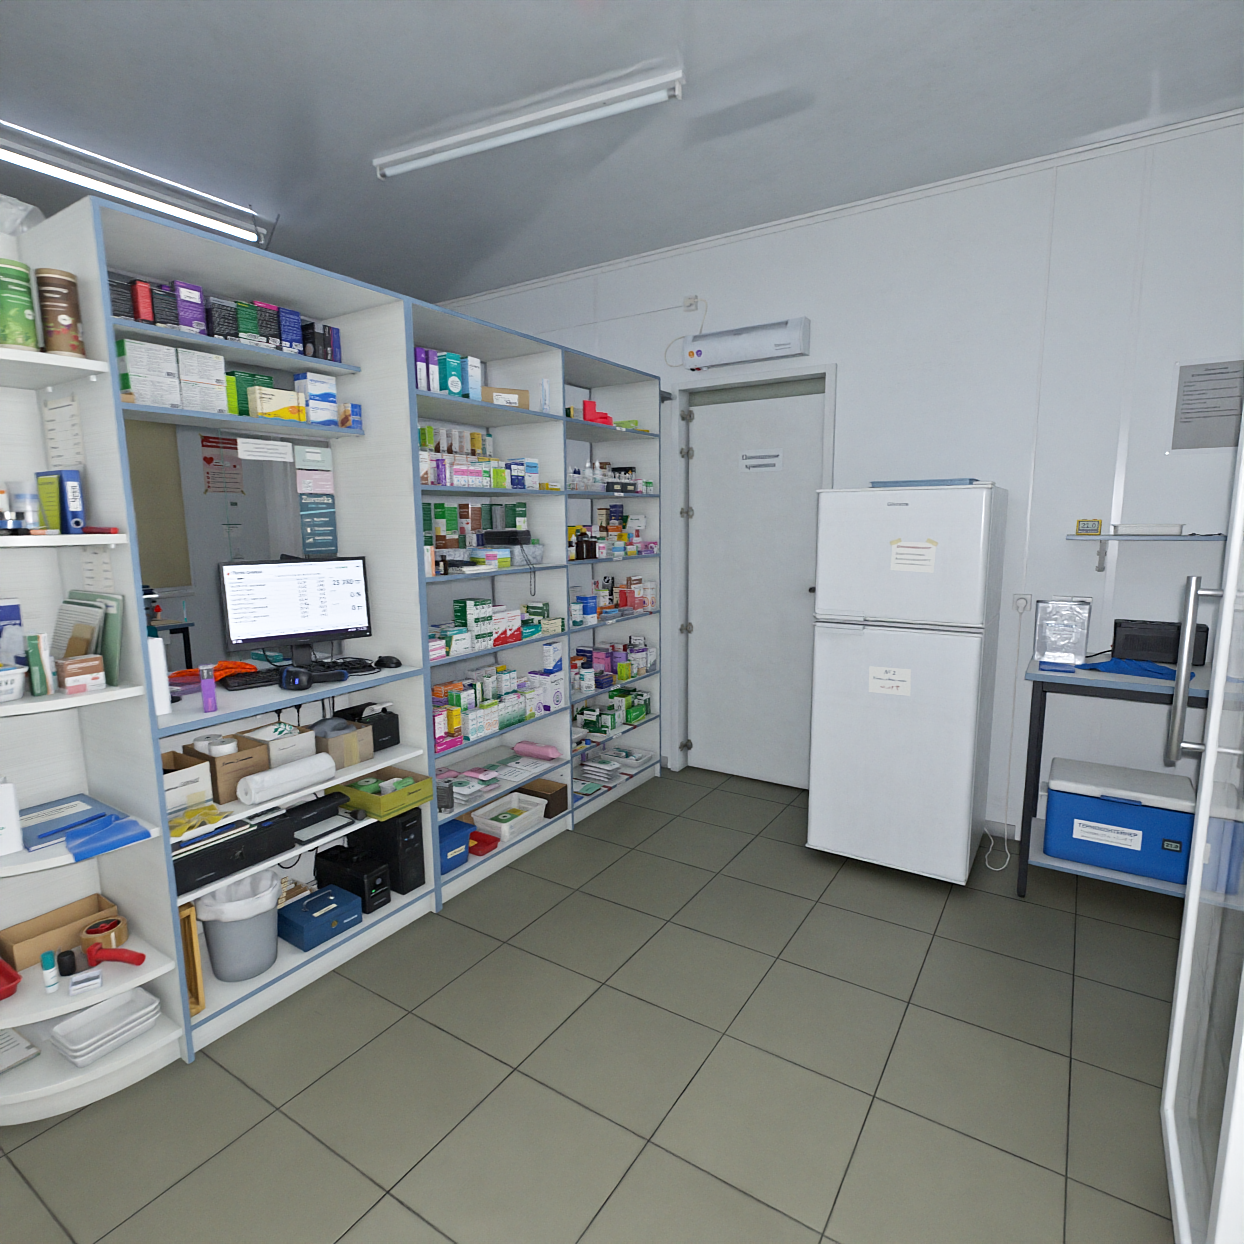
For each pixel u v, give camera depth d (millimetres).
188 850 1861
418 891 2514
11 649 1757
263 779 2011
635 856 2973
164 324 1913
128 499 1642
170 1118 1687
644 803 3525
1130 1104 1703
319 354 2293
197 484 5356
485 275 3986
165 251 1823
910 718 2640
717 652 3833
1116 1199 1467
